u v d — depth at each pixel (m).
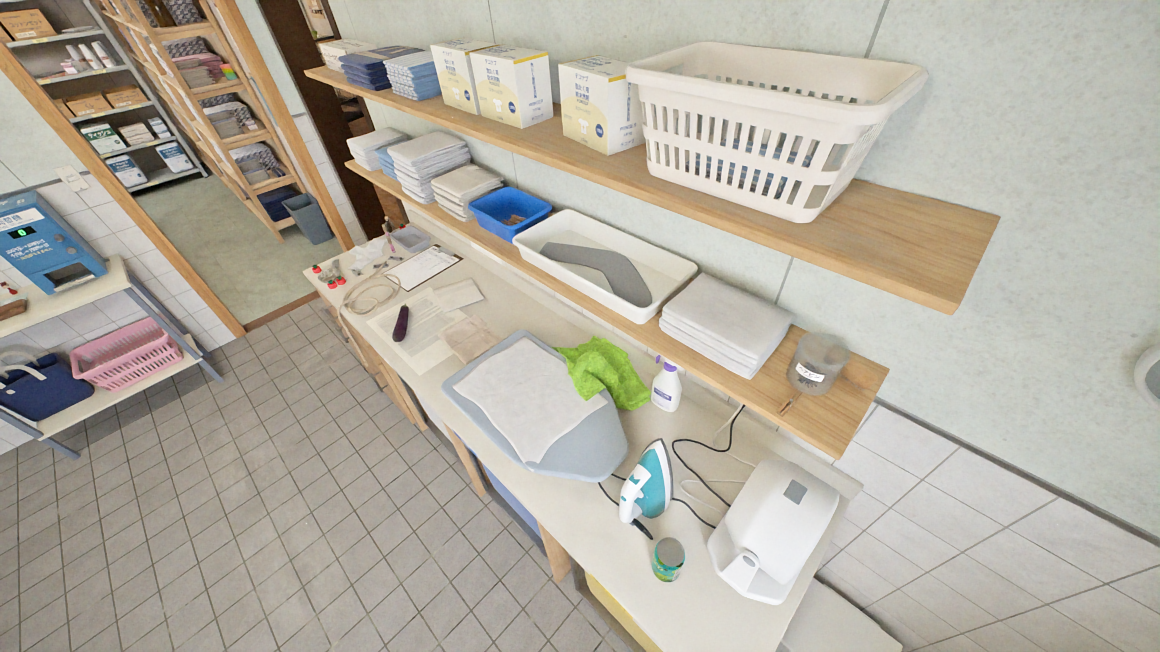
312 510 2.002
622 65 0.776
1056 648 0.901
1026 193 0.565
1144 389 0.566
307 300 3.188
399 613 1.679
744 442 1.211
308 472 2.148
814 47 0.644
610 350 1.479
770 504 0.804
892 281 0.503
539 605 1.676
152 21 2.812
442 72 1.049
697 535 1.035
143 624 1.690
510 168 1.381
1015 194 0.574
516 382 1.314
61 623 1.704
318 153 2.760
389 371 1.937
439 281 1.846
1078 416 0.656
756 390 0.808
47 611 1.738
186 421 2.418
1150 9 0.428
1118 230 0.524
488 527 1.907
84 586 1.803
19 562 1.888
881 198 0.645
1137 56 0.448
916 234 0.570
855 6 0.586
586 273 1.103
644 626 0.906
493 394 1.284
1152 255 0.515
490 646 1.588
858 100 0.612
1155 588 0.706
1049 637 0.899
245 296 3.263
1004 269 0.625
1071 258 0.568
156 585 1.794
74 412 2.225
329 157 2.726
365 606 1.702
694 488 1.120
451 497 2.017
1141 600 0.732
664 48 0.809
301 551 1.869
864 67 0.592
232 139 3.269
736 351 0.804
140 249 2.345
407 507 1.991
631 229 1.136
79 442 2.347
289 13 2.247
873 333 0.819
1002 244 0.611
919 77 0.519
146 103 4.401
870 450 0.972
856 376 0.780
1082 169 0.519
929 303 0.487
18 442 2.339
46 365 2.179
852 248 0.554
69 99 4.217
